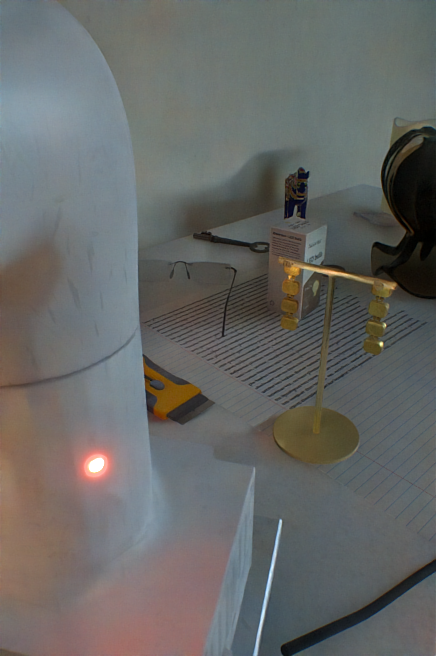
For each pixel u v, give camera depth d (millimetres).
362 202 1017
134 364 201
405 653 288
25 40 136
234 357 543
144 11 697
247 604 294
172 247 814
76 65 149
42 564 208
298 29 889
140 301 655
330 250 801
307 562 336
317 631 274
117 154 165
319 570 331
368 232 870
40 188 141
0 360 165
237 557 246
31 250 155
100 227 165
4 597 213
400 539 351
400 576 328
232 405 475
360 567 333
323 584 323
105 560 219
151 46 721
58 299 165
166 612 209
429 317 617
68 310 167
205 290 681
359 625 301
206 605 212
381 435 440
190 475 273
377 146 1162
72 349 172
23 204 139
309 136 1001
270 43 859
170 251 799
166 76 753
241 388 497
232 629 269
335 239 842
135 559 227
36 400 173
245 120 880
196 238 836
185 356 545
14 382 168
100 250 168
